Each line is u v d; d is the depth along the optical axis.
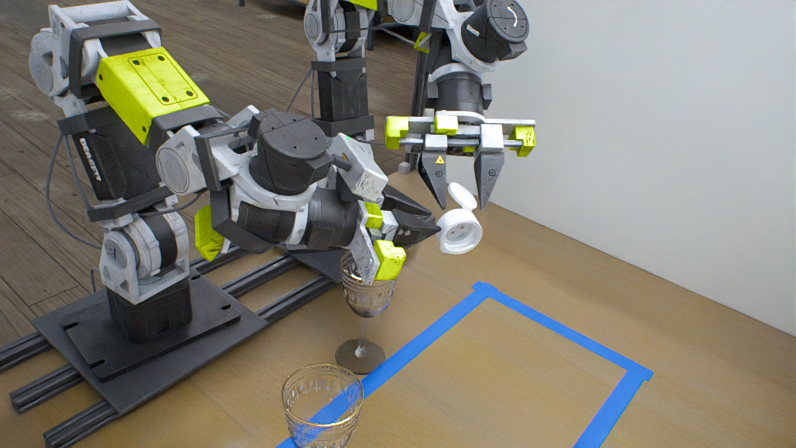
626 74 0.928
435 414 0.707
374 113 3.488
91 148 0.616
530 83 1.036
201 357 0.713
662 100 0.908
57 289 1.898
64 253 2.061
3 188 2.382
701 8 0.833
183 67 3.850
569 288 0.954
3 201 2.301
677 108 0.898
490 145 0.630
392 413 0.702
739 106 0.845
